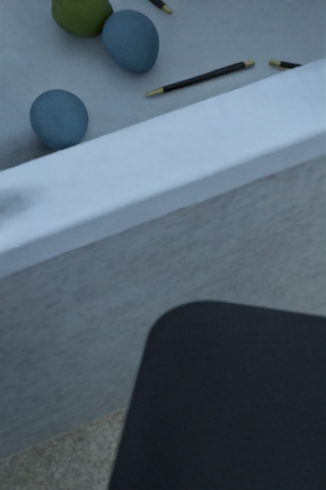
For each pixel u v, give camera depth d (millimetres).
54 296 826
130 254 820
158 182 710
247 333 588
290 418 568
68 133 1151
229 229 869
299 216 917
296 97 752
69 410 1128
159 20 1295
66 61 1257
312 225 954
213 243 881
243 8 1313
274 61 1267
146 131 730
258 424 566
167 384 577
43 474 1174
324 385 576
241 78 1262
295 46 1290
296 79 760
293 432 564
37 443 1187
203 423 566
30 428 1121
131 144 723
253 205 846
